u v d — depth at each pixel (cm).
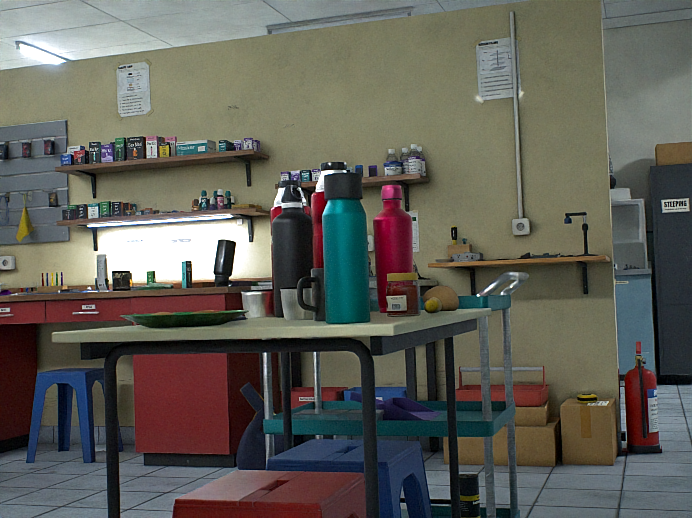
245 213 484.1
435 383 462.0
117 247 525.7
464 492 249.8
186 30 764.0
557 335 448.9
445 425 233.5
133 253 522.3
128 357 521.8
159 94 519.7
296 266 197.2
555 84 452.0
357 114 483.2
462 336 463.3
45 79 543.4
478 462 421.3
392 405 258.6
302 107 492.8
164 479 414.8
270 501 157.9
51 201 535.2
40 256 541.6
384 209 210.8
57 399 535.7
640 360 437.3
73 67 537.6
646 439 434.0
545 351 450.5
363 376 146.7
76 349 532.5
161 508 357.2
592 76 446.7
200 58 512.3
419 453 214.1
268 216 497.4
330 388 469.0
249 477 179.6
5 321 474.3
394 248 207.6
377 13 729.9
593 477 385.1
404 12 727.3
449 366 218.3
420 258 470.9
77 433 531.0
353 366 480.6
